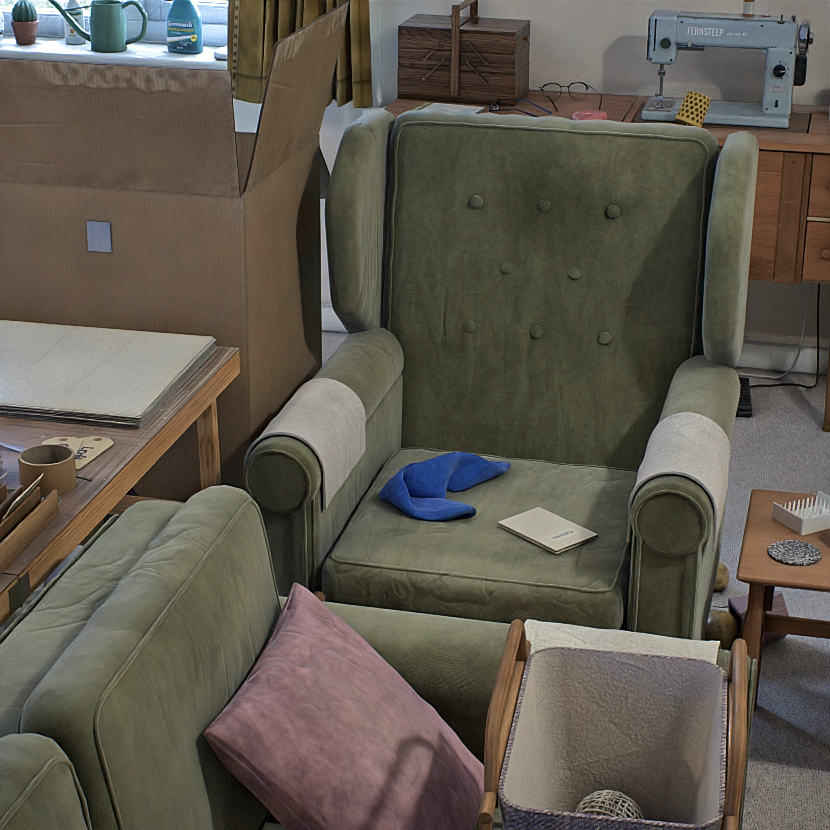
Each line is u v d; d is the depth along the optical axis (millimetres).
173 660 2058
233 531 2308
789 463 4619
